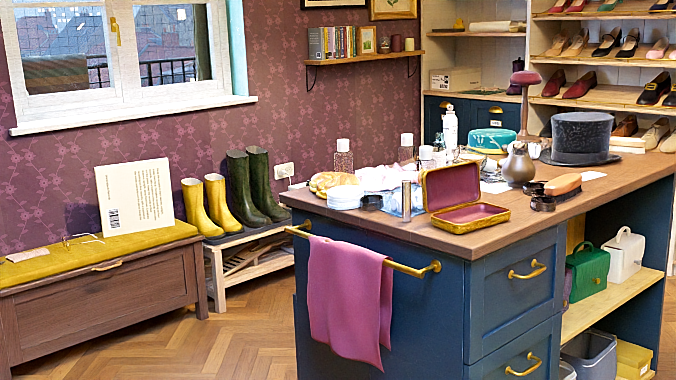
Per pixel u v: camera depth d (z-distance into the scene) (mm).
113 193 2963
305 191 1977
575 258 2144
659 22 3626
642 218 2368
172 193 3427
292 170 3931
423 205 1627
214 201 3415
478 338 1572
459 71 4377
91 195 3140
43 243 3027
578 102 3746
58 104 3113
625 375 2402
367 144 4323
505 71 4402
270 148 3801
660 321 2400
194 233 3087
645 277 2305
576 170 2106
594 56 3647
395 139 4495
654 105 3480
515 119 4033
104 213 2963
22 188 2925
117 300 2906
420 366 1689
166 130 3344
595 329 2425
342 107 4120
